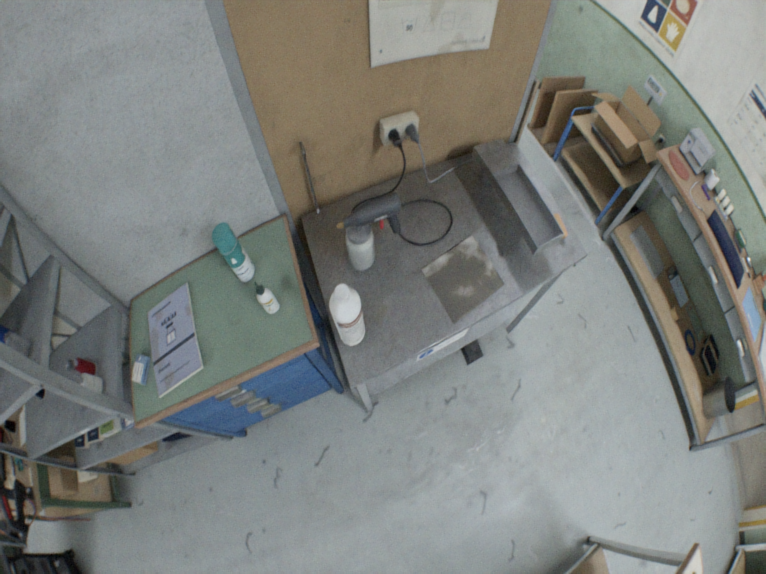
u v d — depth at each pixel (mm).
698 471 1341
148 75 453
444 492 1486
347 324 765
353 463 1544
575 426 1590
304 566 1317
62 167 421
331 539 1385
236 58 556
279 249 977
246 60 575
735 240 1074
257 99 672
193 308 896
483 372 1731
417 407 1660
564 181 2326
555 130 2356
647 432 1528
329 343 1793
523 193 1029
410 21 666
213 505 1405
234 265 845
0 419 312
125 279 835
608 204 1954
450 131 1084
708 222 1102
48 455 1160
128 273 826
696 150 1192
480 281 992
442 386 1704
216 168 762
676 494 1315
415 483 1506
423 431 1611
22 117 238
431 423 1627
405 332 928
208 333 865
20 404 365
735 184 1056
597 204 2105
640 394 1634
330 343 1793
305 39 606
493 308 958
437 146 1123
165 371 801
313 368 1138
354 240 877
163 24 392
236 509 1411
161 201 725
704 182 1270
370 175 1100
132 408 792
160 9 362
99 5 252
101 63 347
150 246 813
